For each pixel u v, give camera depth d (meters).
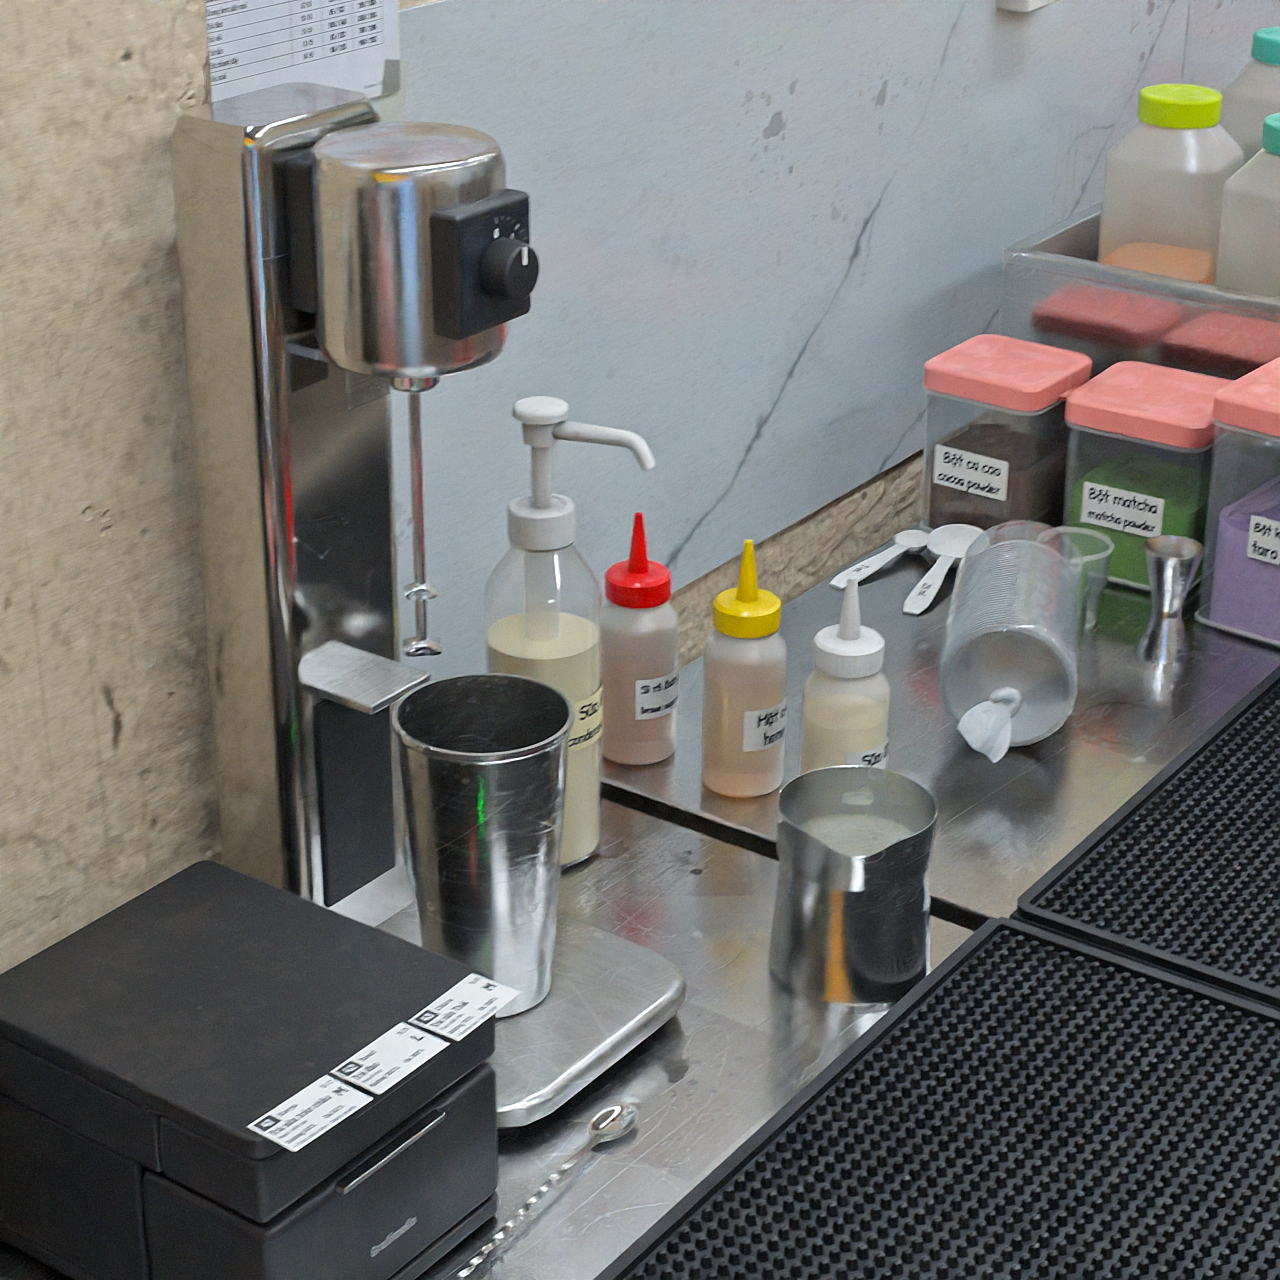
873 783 1.522
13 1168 1.248
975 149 2.296
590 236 1.841
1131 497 1.994
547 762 1.354
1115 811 1.678
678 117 1.894
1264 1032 1.445
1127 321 2.107
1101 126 2.501
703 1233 1.290
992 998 1.487
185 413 1.403
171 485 1.409
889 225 2.201
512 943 1.396
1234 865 1.629
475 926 1.387
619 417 1.932
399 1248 1.235
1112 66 2.487
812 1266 1.267
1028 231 2.427
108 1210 1.211
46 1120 1.216
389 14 1.597
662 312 1.943
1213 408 1.896
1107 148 2.526
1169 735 1.798
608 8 1.788
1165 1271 1.256
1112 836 1.649
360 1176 1.185
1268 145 2.058
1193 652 1.923
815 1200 1.306
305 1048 1.188
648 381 1.953
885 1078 1.413
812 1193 1.320
